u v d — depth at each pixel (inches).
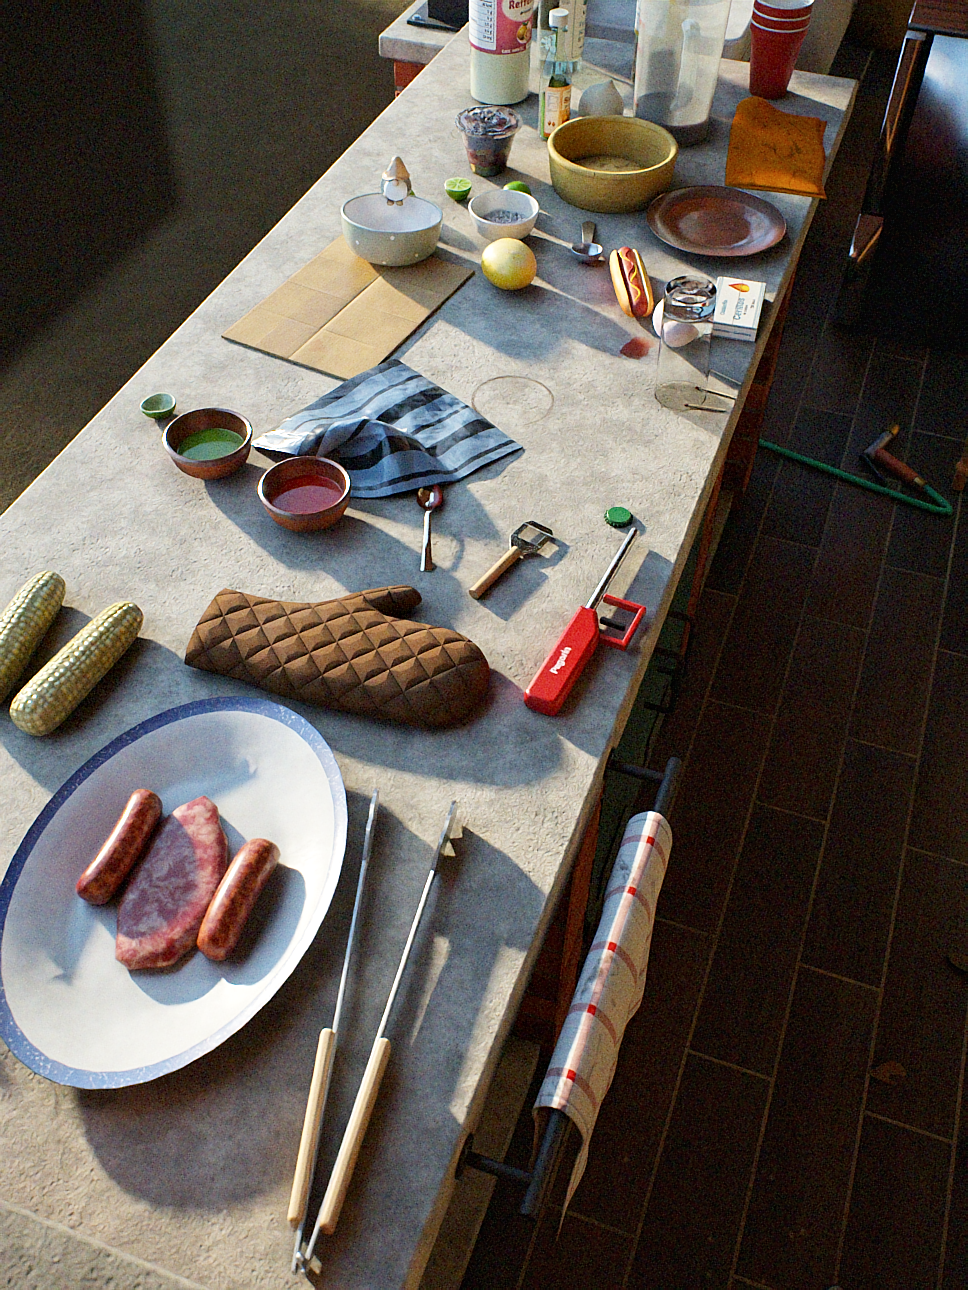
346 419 57.24
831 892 81.37
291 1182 34.47
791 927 79.59
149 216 6.74
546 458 55.94
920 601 99.59
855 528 105.40
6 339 5.88
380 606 48.31
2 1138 35.19
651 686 70.84
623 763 45.62
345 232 65.39
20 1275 27.02
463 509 53.54
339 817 41.48
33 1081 36.32
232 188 144.11
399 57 91.73
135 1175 34.55
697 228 69.18
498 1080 70.16
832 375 120.27
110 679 46.80
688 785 87.07
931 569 102.13
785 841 84.00
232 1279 32.77
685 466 55.67
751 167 74.58
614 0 103.76
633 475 55.21
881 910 80.51
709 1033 74.68
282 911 39.77
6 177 5.58
